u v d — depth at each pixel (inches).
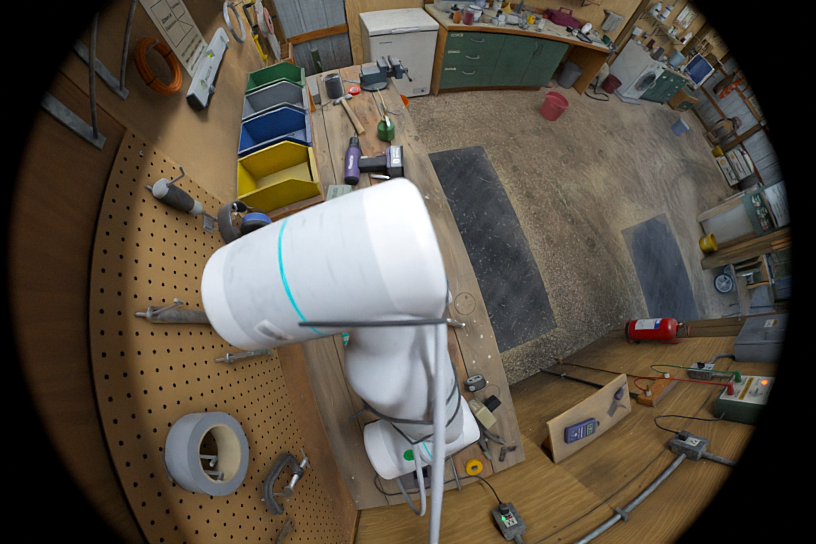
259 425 14.63
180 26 11.35
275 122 27.05
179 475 5.83
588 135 86.75
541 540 13.22
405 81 77.48
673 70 69.80
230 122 22.68
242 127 24.93
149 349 8.05
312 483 17.29
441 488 4.26
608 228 74.48
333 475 23.40
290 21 59.30
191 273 12.96
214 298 5.40
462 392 29.18
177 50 11.79
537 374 60.00
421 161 37.75
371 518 23.96
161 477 5.42
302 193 25.82
